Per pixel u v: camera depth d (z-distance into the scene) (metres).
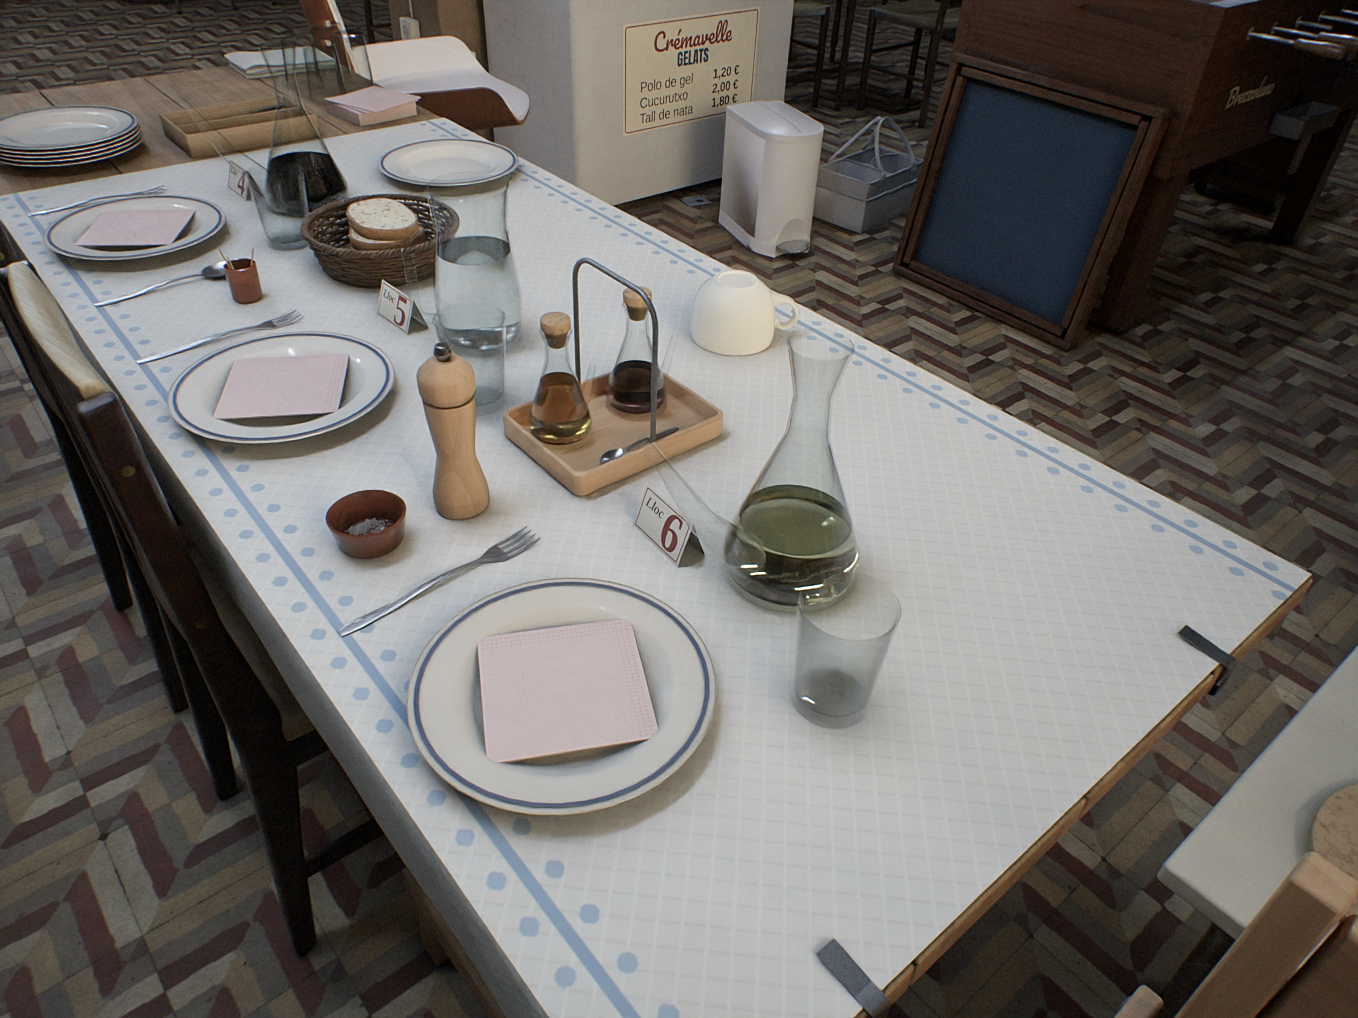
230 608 1.228
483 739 0.719
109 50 4.981
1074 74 2.663
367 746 0.722
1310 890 0.466
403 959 1.346
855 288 3.121
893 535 0.946
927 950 0.618
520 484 0.985
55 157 1.589
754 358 1.211
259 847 1.472
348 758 0.778
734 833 0.677
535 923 0.619
